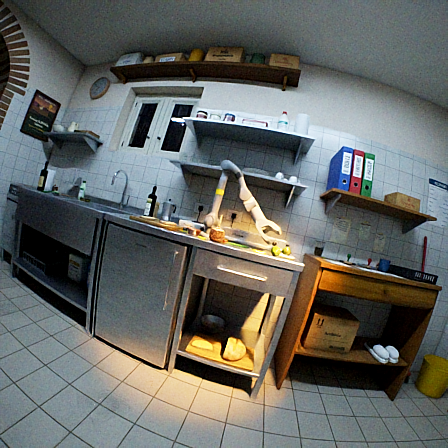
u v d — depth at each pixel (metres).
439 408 0.768
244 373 1.004
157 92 1.982
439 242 1.319
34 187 1.689
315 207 1.543
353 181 1.227
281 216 1.585
